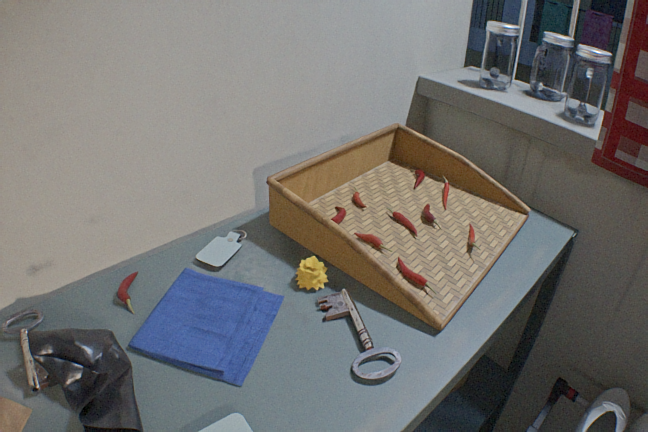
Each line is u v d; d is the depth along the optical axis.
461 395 0.814
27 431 0.304
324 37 0.652
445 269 0.556
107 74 0.439
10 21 0.337
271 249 0.578
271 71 0.607
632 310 0.682
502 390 0.823
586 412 0.654
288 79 0.635
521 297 0.519
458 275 0.546
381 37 0.745
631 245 0.659
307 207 0.549
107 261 0.525
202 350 0.413
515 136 0.790
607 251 0.700
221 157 0.602
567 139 0.663
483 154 0.859
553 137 0.682
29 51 0.363
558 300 0.808
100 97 0.443
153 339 0.417
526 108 0.725
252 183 0.663
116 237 0.523
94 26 0.406
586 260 0.738
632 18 0.398
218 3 0.504
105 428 0.321
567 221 0.751
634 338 0.688
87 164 0.460
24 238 0.428
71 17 0.383
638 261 0.654
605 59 0.627
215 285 0.500
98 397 0.346
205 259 0.535
